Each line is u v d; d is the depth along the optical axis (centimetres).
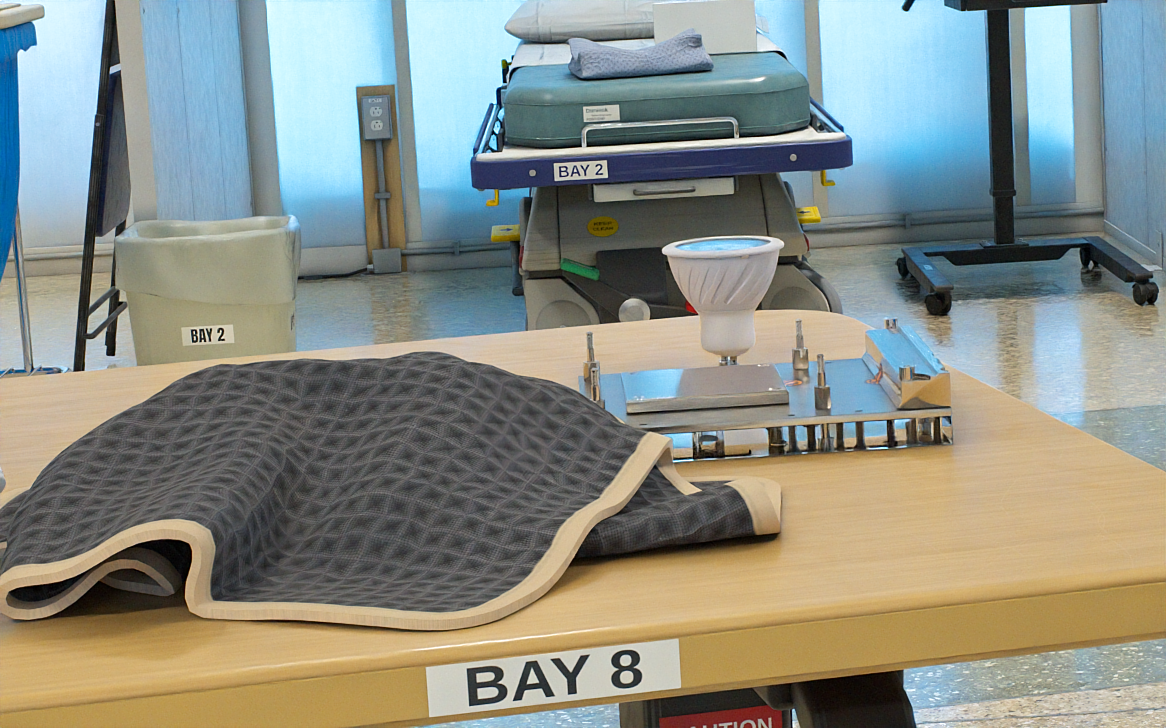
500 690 75.2
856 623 77.0
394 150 791.6
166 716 73.4
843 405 98.4
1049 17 789.1
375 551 82.2
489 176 573.2
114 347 672.9
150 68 620.5
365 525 82.8
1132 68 744.6
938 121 793.6
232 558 80.5
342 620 77.6
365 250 796.7
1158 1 706.1
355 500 83.7
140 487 84.1
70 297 786.7
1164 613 78.9
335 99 790.3
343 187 794.4
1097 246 713.4
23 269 591.5
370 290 765.6
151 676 73.9
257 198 794.0
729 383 101.1
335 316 722.3
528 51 700.7
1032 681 368.8
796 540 84.6
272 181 793.3
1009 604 77.9
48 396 117.3
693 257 111.6
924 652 77.5
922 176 796.1
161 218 623.5
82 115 830.0
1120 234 773.6
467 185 794.8
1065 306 670.0
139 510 80.9
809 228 796.1
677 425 96.6
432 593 79.4
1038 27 789.5
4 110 562.1
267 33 786.5
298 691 74.0
